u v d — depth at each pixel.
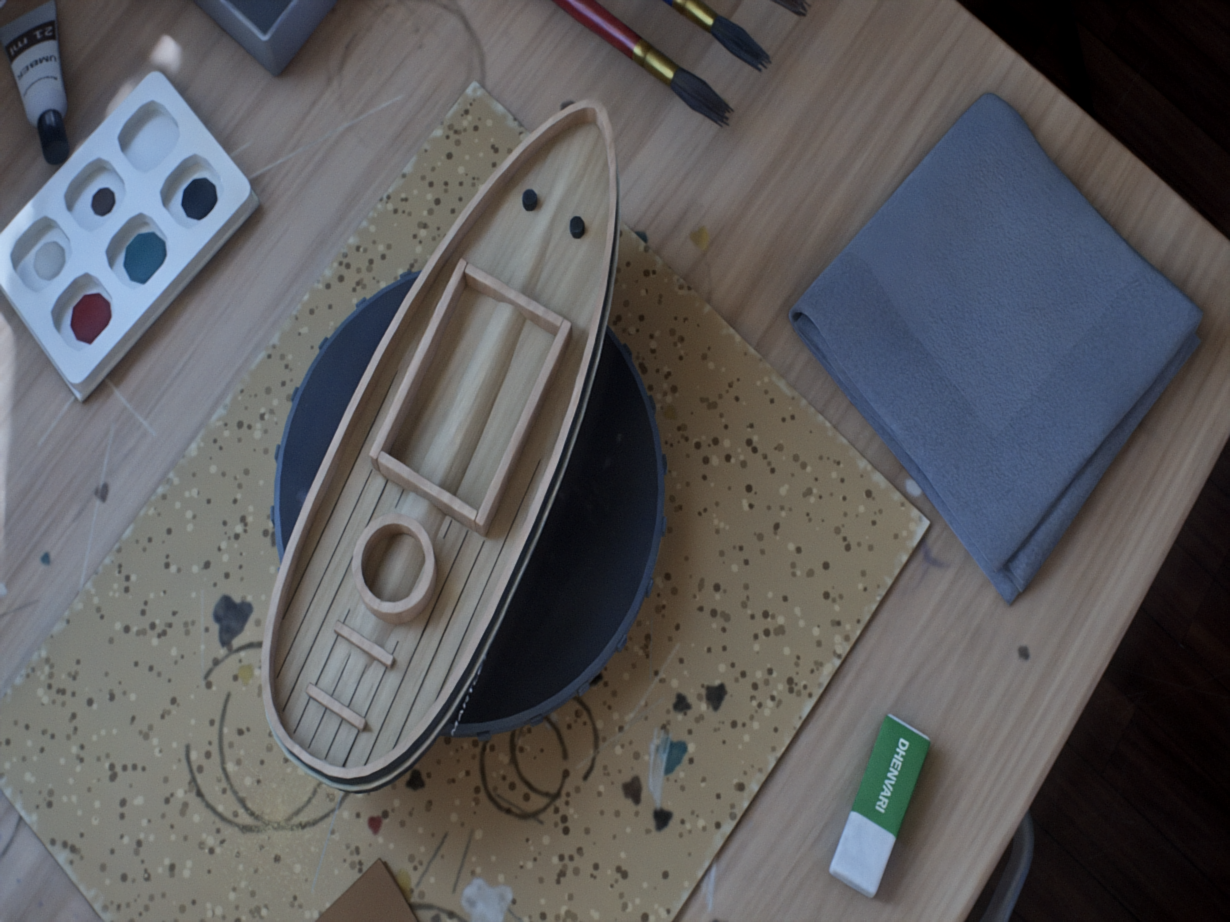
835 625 0.788
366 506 0.742
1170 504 0.806
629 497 0.781
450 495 0.729
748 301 0.838
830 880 0.758
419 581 0.732
